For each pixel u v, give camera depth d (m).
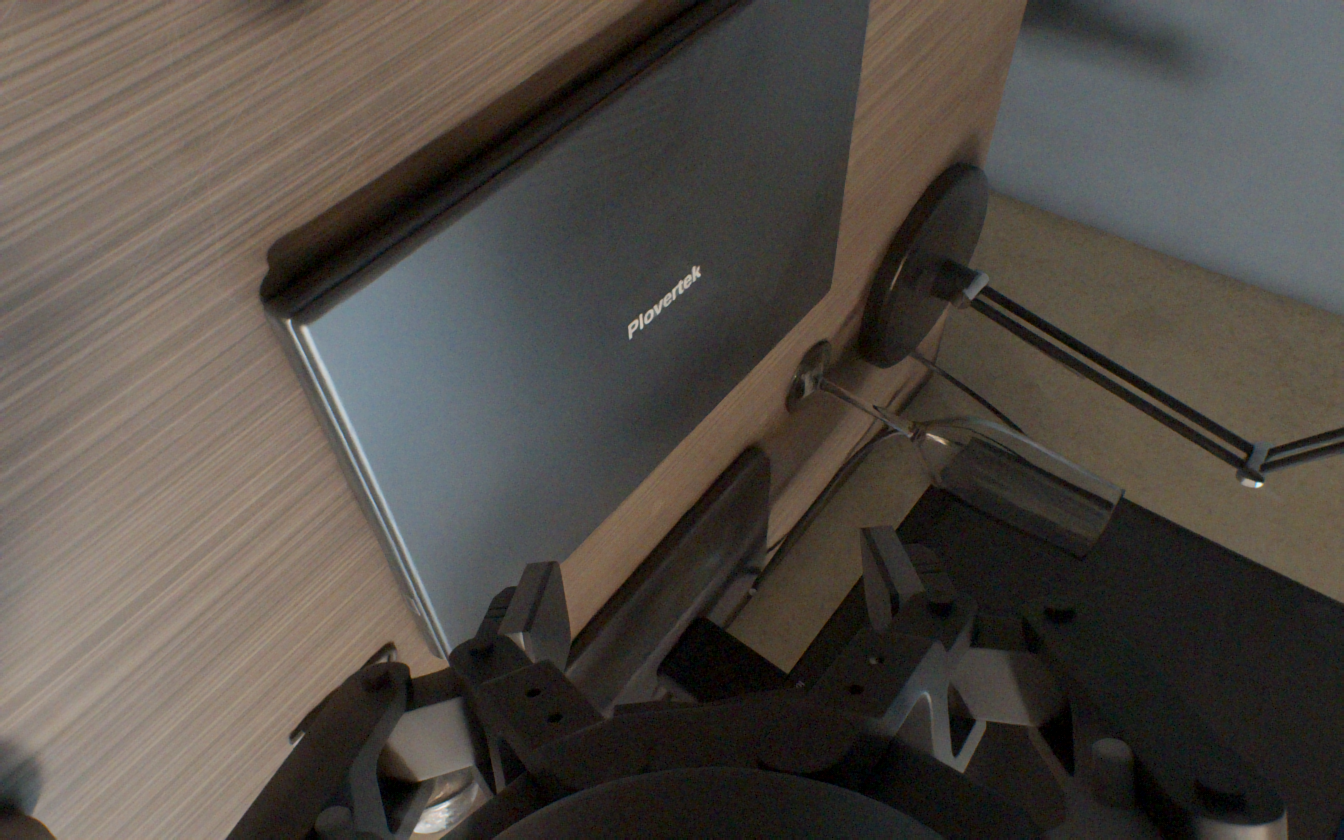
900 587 0.186
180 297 0.272
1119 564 0.688
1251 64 0.925
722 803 0.092
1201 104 0.973
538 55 0.337
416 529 0.371
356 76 0.283
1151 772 0.126
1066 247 1.117
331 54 0.274
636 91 0.353
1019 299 1.072
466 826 0.136
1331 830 0.579
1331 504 0.891
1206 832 0.118
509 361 0.367
